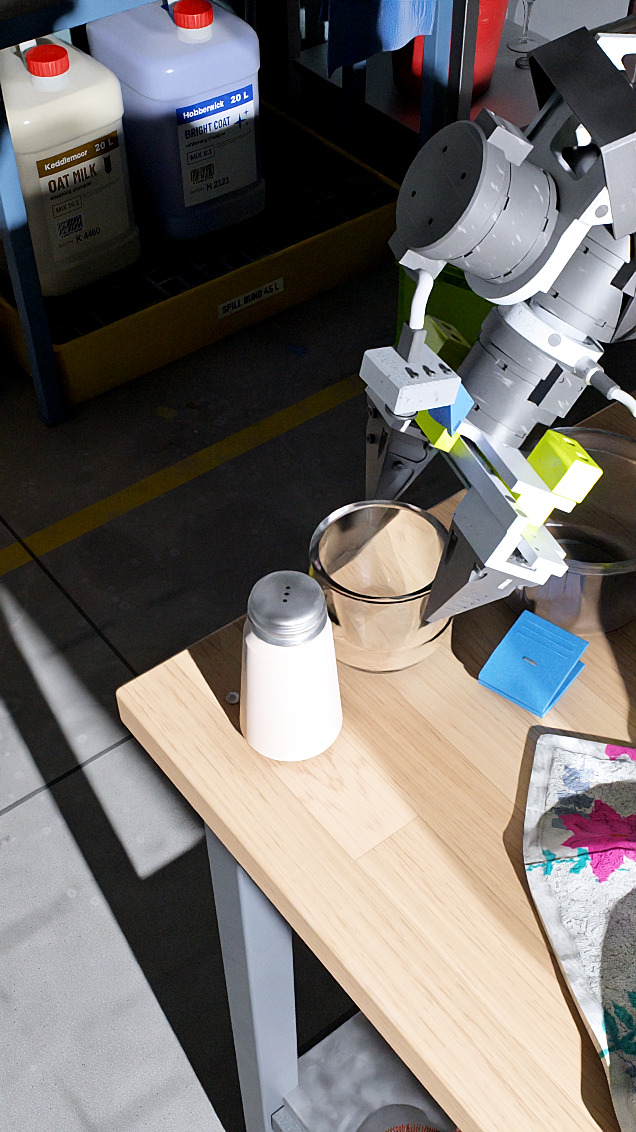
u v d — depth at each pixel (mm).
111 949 1532
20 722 1766
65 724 1763
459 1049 578
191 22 2128
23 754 1729
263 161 2574
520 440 645
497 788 674
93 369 2212
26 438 2181
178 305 2249
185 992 1494
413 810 665
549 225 573
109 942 1539
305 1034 1459
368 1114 1104
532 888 627
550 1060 574
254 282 2334
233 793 673
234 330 2375
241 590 1934
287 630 616
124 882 1594
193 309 2278
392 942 614
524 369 626
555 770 677
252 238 2378
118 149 2158
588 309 610
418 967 605
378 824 659
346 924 621
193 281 2321
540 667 706
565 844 635
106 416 2220
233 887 831
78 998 1490
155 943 1537
